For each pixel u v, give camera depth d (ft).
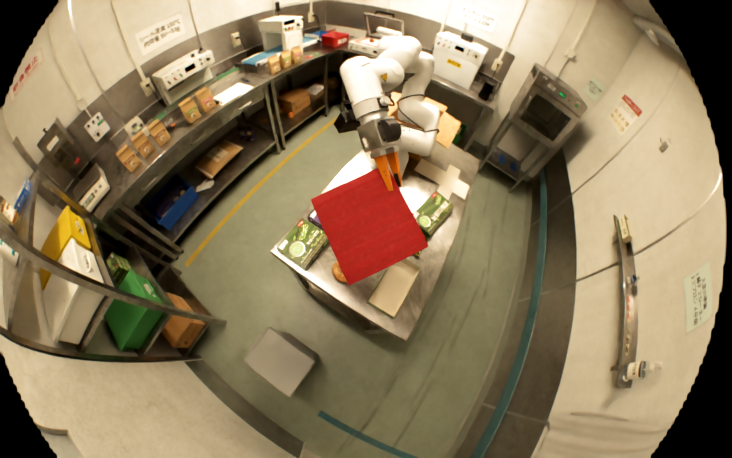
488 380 4.084
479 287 5.416
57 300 0.968
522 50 4.267
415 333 4.790
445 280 5.461
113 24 1.476
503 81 5.488
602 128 3.357
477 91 5.297
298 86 8.310
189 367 3.226
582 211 3.699
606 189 2.960
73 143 1.982
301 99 7.013
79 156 2.445
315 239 2.544
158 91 3.687
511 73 5.094
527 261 5.434
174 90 3.585
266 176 6.601
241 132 6.081
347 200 1.555
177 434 1.514
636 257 1.731
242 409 3.243
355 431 3.631
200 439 1.739
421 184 3.259
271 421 3.492
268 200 6.187
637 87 1.694
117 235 2.743
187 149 3.877
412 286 2.516
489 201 6.894
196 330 3.679
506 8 3.511
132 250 3.115
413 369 4.383
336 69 8.866
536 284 4.415
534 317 3.858
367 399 4.014
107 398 1.035
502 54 4.762
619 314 1.718
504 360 4.043
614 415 0.842
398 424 3.742
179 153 3.736
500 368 3.988
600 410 1.127
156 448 1.052
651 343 0.869
